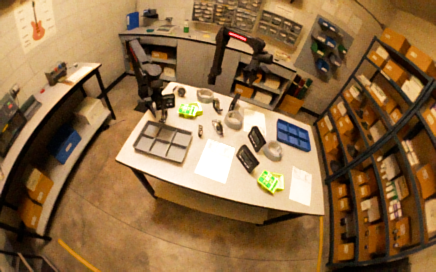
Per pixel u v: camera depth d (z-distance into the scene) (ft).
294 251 3.846
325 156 6.294
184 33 5.893
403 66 2.265
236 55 5.732
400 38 1.580
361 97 4.862
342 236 3.755
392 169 2.745
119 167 4.639
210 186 2.094
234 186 2.155
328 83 6.733
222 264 3.453
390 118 2.881
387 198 2.350
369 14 2.721
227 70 6.404
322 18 4.250
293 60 6.529
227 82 6.908
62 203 3.176
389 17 1.985
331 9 3.699
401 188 2.108
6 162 1.034
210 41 5.553
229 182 2.180
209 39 5.723
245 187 2.173
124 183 4.361
